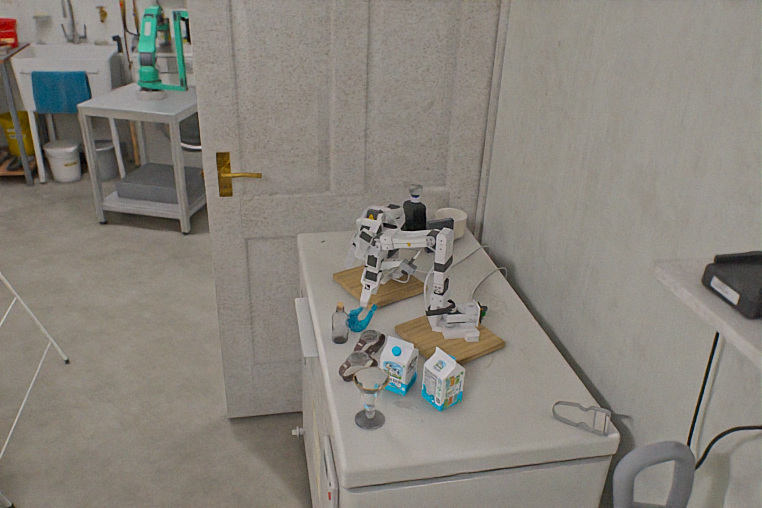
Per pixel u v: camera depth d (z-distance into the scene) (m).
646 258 1.293
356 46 1.909
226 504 2.122
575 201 1.563
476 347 1.475
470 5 1.912
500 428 1.268
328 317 1.597
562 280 1.654
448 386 1.284
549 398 1.354
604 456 1.301
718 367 1.108
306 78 1.930
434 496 1.239
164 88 3.726
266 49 1.871
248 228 2.119
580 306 1.569
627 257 1.359
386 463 1.180
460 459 1.206
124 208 3.869
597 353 1.503
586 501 1.337
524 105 1.818
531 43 1.751
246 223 2.109
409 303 1.670
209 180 2.019
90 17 4.588
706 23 1.088
